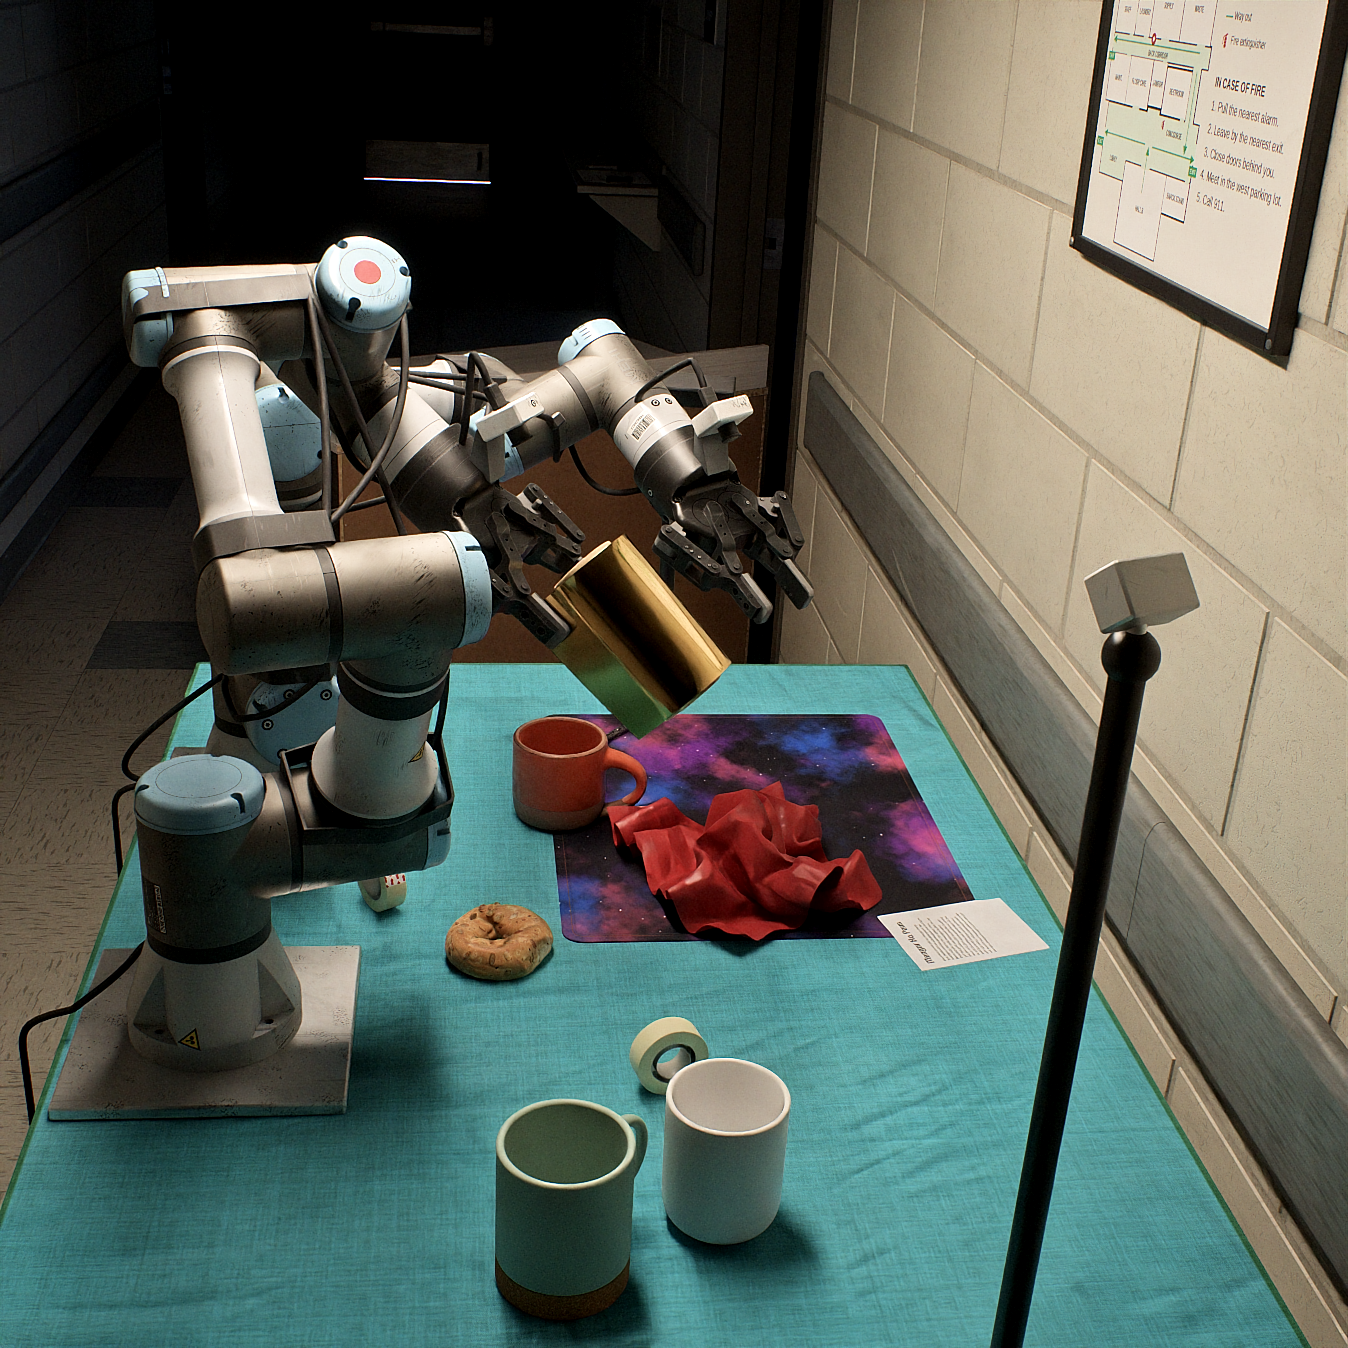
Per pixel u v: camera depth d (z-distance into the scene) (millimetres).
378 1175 1135
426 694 1110
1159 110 1426
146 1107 1170
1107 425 1566
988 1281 1073
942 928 1460
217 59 7937
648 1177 1149
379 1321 1015
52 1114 1162
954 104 2061
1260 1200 1253
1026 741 1707
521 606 1179
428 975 1357
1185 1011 1322
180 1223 1082
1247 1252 1109
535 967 1376
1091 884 828
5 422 4374
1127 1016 1511
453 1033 1287
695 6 4469
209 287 1074
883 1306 1049
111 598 4378
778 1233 1105
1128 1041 1323
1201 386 1362
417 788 1193
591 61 8366
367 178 11842
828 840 1595
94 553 4677
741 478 3264
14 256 4431
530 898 1474
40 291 4708
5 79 4315
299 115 11483
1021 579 1811
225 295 1076
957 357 2051
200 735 1730
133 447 5621
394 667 1075
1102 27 1536
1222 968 1257
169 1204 1097
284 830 1186
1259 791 1259
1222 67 1304
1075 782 1568
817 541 2876
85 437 5286
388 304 1102
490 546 1191
